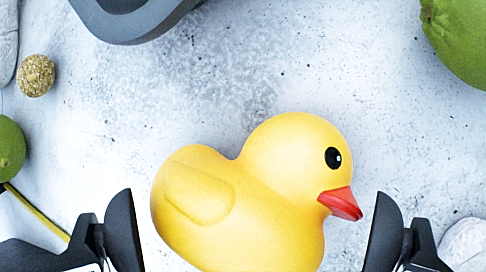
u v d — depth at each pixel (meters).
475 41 0.074
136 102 0.162
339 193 0.101
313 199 0.102
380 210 0.088
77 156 0.182
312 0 0.130
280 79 0.142
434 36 0.090
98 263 0.070
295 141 0.104
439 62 0.121
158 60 0.153
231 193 0.095
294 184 0.100
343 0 0.126
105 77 0.164
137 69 0.157
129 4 0.116
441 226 0.137
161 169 0.126
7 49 0.165
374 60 0.130
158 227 0.106
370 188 0.143
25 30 0.175
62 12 0.162
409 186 0.138
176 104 0.156
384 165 0.139
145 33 0.095
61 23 0.164
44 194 0.203
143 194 0.174
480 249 0.109
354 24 0.128
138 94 0.160
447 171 0.131
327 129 0.109
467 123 0.123
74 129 0.178
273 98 0.144
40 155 0.194
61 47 0.168
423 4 0.090
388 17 0.123
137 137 0.166
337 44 0.132
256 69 0.143
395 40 0.125
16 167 0.170
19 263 0.182
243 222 0.090
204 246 0.090
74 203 0.194
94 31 0.099
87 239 0.080
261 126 0.117
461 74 0.091
